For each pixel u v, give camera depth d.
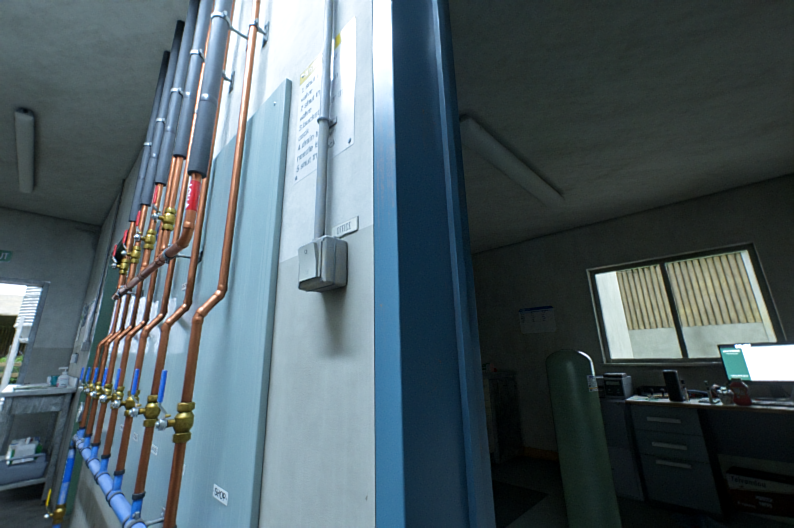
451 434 0.479
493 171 2.690
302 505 0.522
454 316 0.545
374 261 0.510
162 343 0.935
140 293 1.595
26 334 8.385
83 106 2.472
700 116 2.110
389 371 0.447
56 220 4.313
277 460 0.593
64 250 4.307
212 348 0.859
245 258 0.817
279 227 0.748
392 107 0.549
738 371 2.678
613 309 6.821
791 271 2.718
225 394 0.753
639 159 2.565
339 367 0.521
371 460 0.441
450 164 0.616
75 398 2.996
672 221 3.313
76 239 4.411
